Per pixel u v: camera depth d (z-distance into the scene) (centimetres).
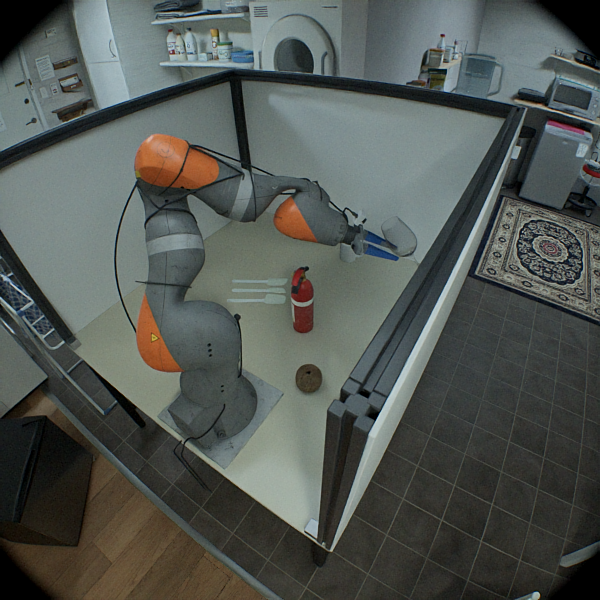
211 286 151.2
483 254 287.3
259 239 176.5
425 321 35.3
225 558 139.6
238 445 98.9
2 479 117.0
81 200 115.1
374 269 156.6
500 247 294.1
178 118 135.5
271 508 87.6
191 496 159.1
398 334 35.3
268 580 133.6
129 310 141.9
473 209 51.4
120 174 124.2
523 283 259.9
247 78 143.1
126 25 214.8
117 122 114.5
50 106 327.4
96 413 191.1
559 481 155.1
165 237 75.0
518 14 282.4
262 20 161.0
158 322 74.5
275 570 136.4
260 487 91.5
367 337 128.2
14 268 100.1
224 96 150.6
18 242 101.6
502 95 344.4
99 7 199.0
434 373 205.5
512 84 331.6
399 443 175.7
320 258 163.6
